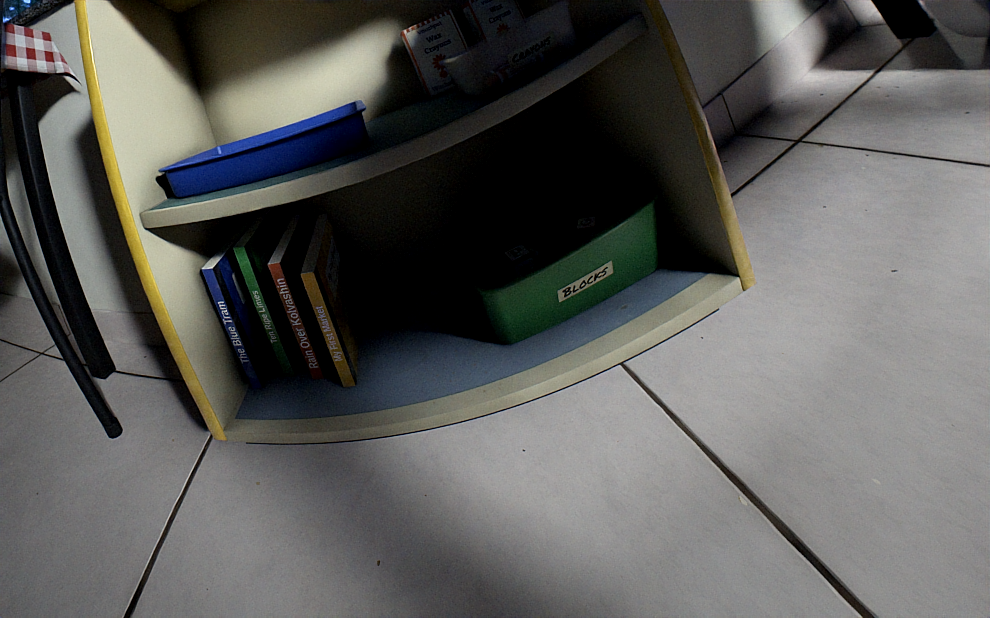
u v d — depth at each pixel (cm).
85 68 34.6
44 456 17.4
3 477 13.5
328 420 17.5
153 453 19.5
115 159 30.7
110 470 16.6
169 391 32.0
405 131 28.8
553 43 24.3
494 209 37.5
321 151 29.8
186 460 18.4
